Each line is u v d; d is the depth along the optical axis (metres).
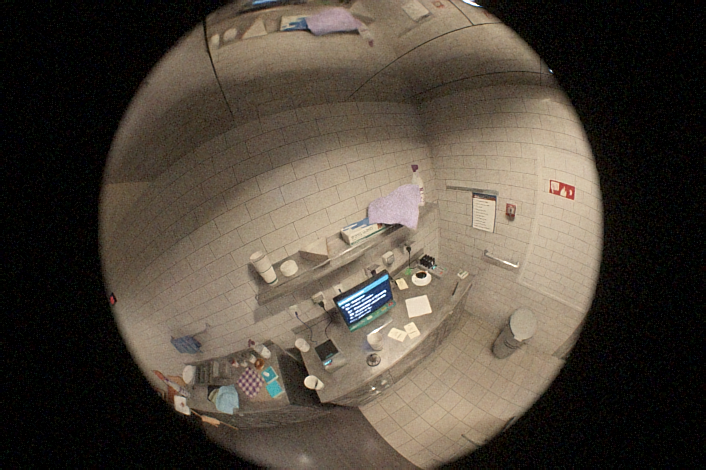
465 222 1.213
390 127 1.013
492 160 0.764
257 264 0.642
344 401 0.627
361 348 0.802
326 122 0.806
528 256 0.667
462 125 0.844
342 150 0.896
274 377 0.626
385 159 1.053
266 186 0.746
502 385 0.376
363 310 0.885
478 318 1.275
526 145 0.454
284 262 0.803
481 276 1.185
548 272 0.463
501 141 0.627
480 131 0.739
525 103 0.286
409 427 0.486
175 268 0.520
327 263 0.768
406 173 1.173
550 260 0.448
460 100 0.729
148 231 0.372
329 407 0.774
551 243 0.438
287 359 0.927
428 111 1.029
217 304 0.698
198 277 0.618
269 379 0.606
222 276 0.703
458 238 1.347
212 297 0.677
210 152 0.543
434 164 1.273
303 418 0.605
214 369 0.561
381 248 1.185
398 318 0.935
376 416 0.703
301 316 1.011
